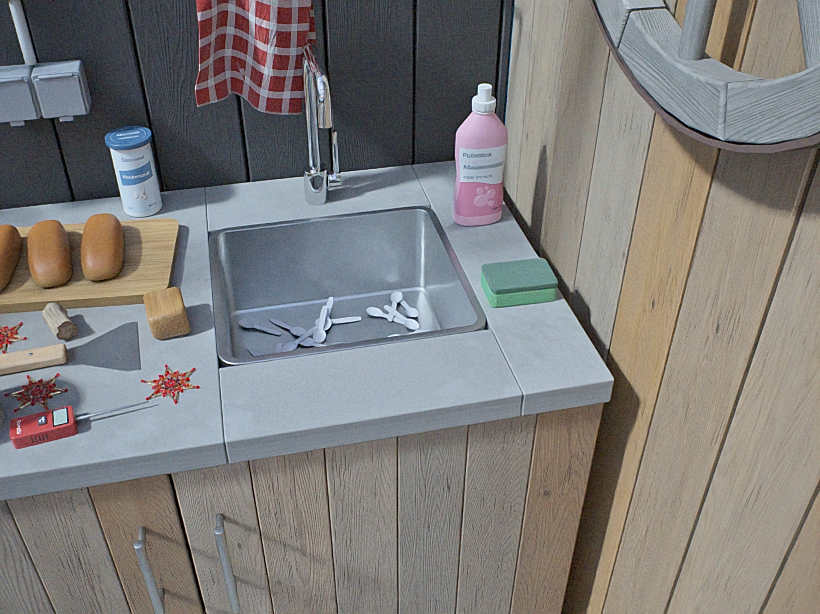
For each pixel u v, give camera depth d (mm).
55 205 1380
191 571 1104
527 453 1109
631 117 1020
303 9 1208
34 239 1199
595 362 1072
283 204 1382
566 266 1294
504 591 1295
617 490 1216
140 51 1275
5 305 1145
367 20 1323
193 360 1075
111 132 1302
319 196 1369
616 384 1171
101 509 998
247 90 1282
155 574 1090
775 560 845
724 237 858
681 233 942
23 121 1253
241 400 1018
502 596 1302
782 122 637
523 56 1354
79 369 1062
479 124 1227
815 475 764
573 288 1287
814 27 606
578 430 1103
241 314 1406
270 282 1391
